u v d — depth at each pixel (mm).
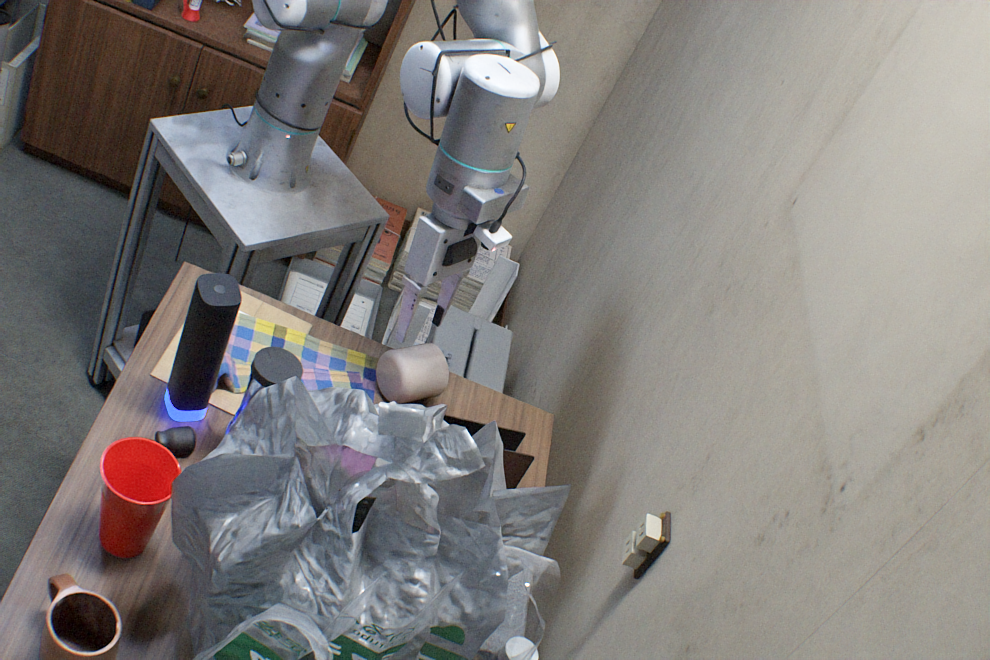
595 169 2636
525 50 1491
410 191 3111
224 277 1363
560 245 2676
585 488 1698
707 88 1941
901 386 925
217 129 2014
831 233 1194
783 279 1278
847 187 1198
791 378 1151
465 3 1485
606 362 1873
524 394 2392
